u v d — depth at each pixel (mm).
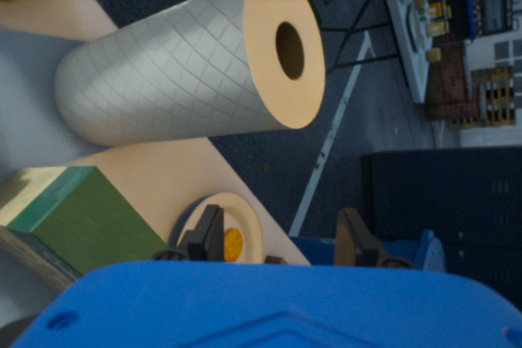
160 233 441
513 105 8532
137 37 271
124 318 65
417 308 68
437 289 75
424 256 1231
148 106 275
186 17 241
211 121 261
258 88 219
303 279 77
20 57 316
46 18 335
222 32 217
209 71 229
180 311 66
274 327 62
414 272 81
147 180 428
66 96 328
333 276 79
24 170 307
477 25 4203
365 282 77
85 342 59
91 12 373
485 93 7936
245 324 63
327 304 69
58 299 72
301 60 272
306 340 60
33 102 325
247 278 77
